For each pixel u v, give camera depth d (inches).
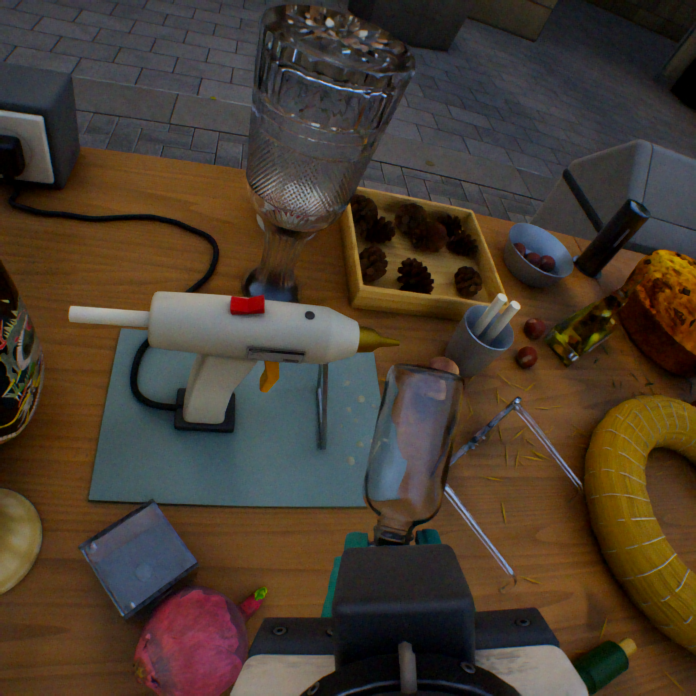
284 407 17.87
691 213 48.98
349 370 19.72
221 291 20.34
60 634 11.75
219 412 15.71
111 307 18.27
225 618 11.00
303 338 12.85
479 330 20.39
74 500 13.87
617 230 27.03
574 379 23.60
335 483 16.69
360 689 3.34
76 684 11.23
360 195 24.86
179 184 23.57
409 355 21.29
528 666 4.01
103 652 11.82
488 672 3.60
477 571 16.30
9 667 11.01
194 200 23.18
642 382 25.19
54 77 19.04
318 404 18.25
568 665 3.98
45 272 18.27
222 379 14.10
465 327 19.74
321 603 14.29
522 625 4.76
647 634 16.54
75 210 20.62
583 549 17.99
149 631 10.71
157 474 15.04
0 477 13.53
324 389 14.81
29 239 18.95
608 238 27.64
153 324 11.81
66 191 21.13
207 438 16.28
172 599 11.34
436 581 4.24
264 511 15.50
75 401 15.68
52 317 17.23
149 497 14.54
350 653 3.91
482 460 19.15
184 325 11.99
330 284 22.44
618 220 26.81
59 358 16.39
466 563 16.37
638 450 19.26
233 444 16.43
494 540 17.20
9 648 11.23
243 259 21.79
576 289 28.41
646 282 25.73
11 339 10.88
